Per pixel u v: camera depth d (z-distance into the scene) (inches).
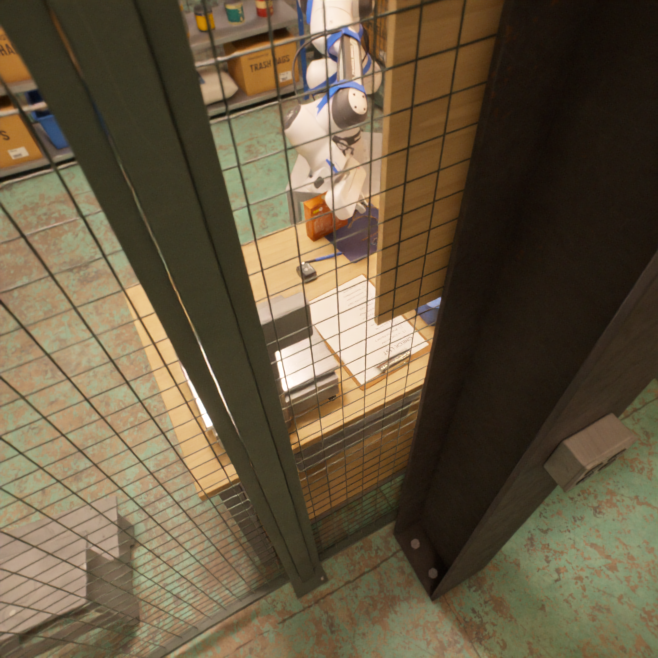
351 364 50.09
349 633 67.03
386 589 69.98
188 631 63.38
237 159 19.32
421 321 53.26
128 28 13.84
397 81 20.56
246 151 132.94
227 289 23.21
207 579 71.48
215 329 24.14
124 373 92.61
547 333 30.35
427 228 28.47
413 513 68.87
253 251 60.38
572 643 65.96
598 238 24.11
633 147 20.74
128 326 99.14
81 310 101.98
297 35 171.94
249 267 58.81
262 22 129.12
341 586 70.38
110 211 17.74
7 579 54.47
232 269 22.45
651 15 18.59
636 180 21.18
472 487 50.67
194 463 44.66
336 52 51.14
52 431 86.08
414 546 72.15
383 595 69.55
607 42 20.11
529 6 18.62
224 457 44.89
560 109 23.13
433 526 68.72
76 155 15.88
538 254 28.28
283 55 136.75
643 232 21.85
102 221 118.02
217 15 132.29
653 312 20.19
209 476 43.90
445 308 31.88
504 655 65.24
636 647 65.96
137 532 75.65
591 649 65.66
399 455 71.18
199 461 44.75
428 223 28.19
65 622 69.28
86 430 85.98
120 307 102.13
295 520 49.85
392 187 24.70
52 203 122.49
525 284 30.34
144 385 90.93
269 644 66.61
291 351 46.49
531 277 29.60
